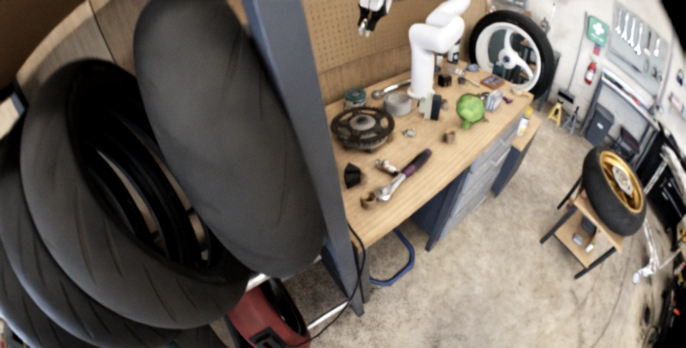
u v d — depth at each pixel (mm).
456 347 919
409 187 629
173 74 148
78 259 123
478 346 881
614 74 983
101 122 384
